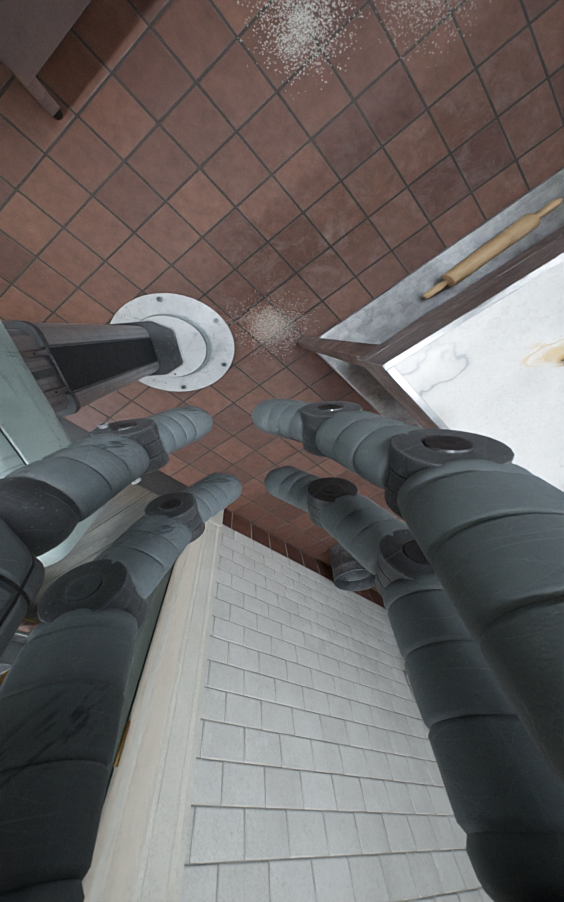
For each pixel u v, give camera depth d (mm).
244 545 1541
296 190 951
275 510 1734
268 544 1717
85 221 958
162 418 84
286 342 1210
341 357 688
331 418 71
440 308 434
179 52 781
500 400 450
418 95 855
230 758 753
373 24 777
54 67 781
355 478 1640
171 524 84
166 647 921
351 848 783
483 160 941
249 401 1343
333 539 1914
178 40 771
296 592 1533
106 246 997
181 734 710
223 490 104
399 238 1041
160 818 581
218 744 759
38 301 1073
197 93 823
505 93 863
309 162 916
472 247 839
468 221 1027
